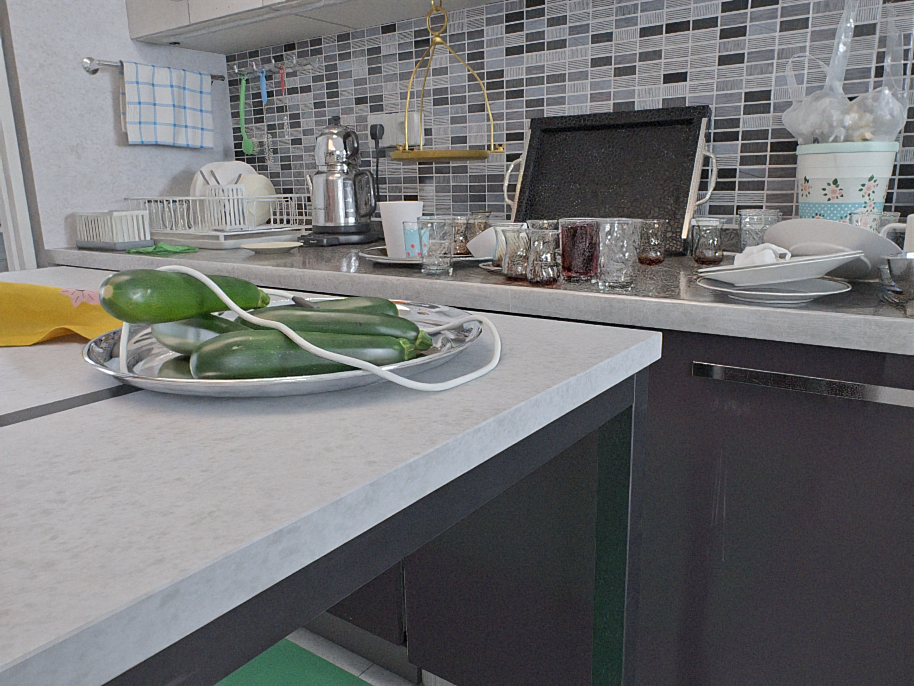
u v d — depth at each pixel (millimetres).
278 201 2286
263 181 2014
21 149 1881
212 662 356
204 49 2201
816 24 1316
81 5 1917
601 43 1561
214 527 369
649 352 789
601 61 1569
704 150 1419
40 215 1897
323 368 615
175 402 584
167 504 396
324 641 1660
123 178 2070
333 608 1537
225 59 2297
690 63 1460
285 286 1363
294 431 510
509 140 1745
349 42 1980
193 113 2141
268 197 1896
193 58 2205
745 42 1392
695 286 1041
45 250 1916
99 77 1979
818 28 1315
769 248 944
